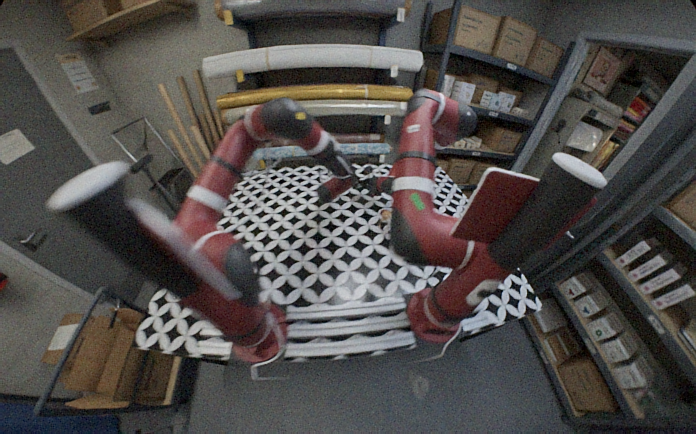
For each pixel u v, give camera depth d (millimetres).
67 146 720
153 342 514
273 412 897
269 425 842
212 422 801
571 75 901
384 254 857
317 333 577
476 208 283
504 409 851
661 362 426
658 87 878
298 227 963
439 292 495
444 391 986
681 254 416
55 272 655
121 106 1096
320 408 936
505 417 816
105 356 649
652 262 448
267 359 497
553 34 888
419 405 940
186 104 1230
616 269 599
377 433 838
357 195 1163
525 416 793
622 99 1145
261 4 668
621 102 1165
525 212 243
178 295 243
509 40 832
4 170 380
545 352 979
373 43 1161
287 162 1659
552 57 869
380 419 894
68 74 611
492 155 1515
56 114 610
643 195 597
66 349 313
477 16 754
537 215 223
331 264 815
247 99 1088
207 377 986
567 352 910
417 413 907
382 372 1096
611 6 458
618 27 479
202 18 853
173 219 1772
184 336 552
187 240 349
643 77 875
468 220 306
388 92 1166
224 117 1090
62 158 698
